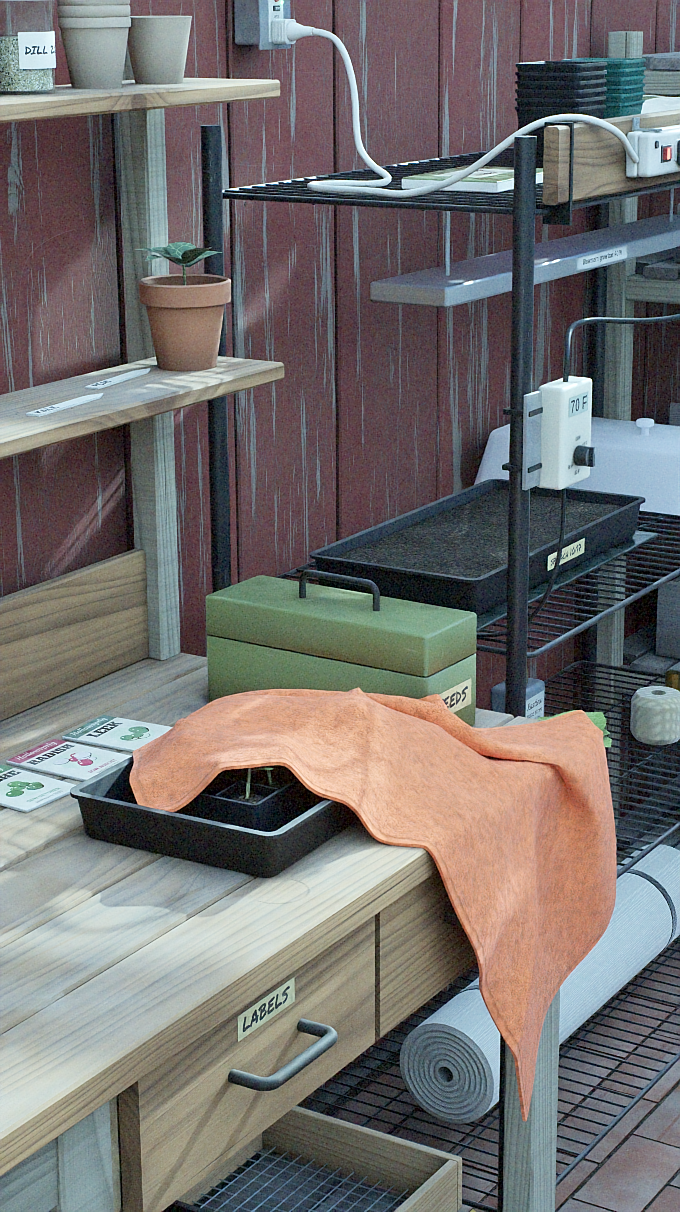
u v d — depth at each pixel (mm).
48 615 2488
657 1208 3039
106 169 2532
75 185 2488
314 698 2229
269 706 2212
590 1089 3368
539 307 3550
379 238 3083
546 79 2801
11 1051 1696
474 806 2172
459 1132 2975
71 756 2327
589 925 2405
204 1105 1829
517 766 2272
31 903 1967
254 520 2914
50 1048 1700
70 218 2489
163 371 2456
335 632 2370
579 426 2496
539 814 2292
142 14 2549
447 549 2838
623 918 3327
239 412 2845
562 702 3555
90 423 2212
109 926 1918
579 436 2499
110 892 1990
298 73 2848
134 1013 1757
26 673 2469
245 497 2887
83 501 2586
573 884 2371
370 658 2352
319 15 2870
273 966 1870
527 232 2393
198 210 2701
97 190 2523
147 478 2604
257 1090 1844
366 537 2869
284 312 2902
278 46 2711
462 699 2389
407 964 2113
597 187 2472
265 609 2417
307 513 3028
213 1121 1846
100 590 2566
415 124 3123
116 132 2542
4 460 2450
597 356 3610
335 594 2463
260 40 2677
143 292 2437
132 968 1837
